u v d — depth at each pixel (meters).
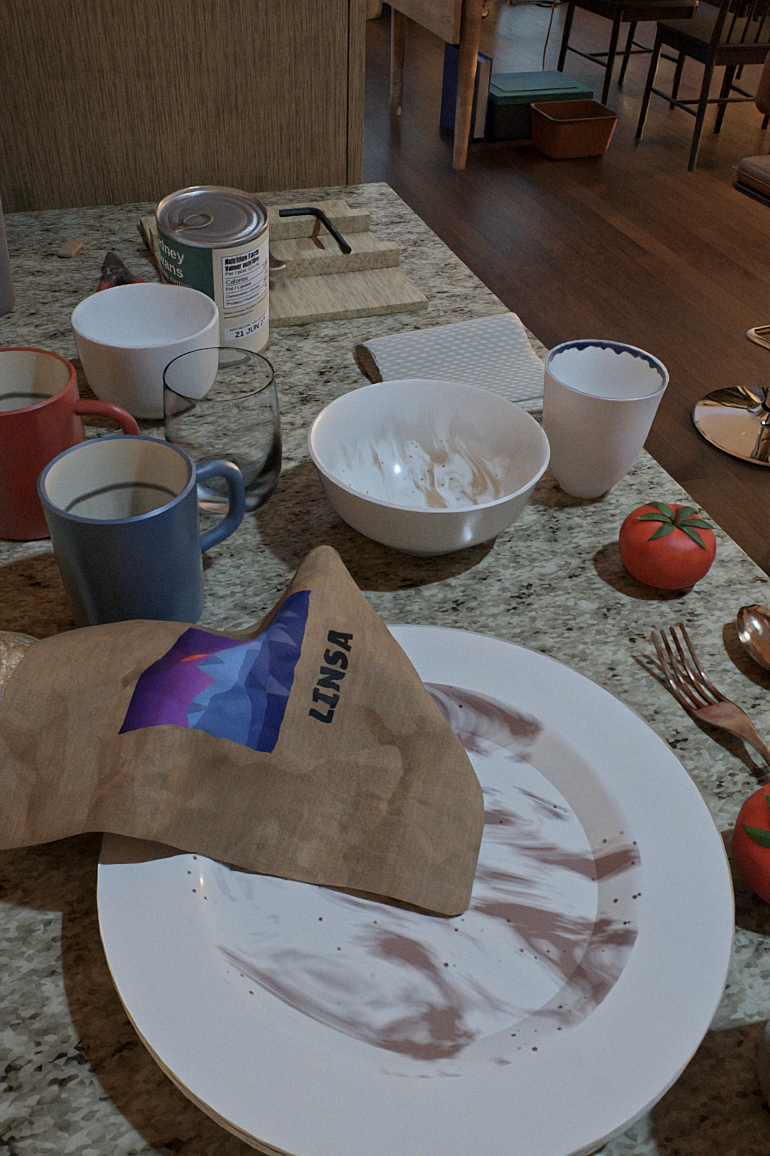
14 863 0.452
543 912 0.426
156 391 0.705
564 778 0.476
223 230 0.741
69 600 0.549
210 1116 0.350
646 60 5.406
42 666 0.469
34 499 0.607
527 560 0.632
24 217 1.033
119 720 0.444
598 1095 0.353
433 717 0.470
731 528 2.193
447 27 3.565
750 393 2.608
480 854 0.447
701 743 0.522
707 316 3.005
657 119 4.563
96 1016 0.400
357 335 0.859
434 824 0.444
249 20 1.041
